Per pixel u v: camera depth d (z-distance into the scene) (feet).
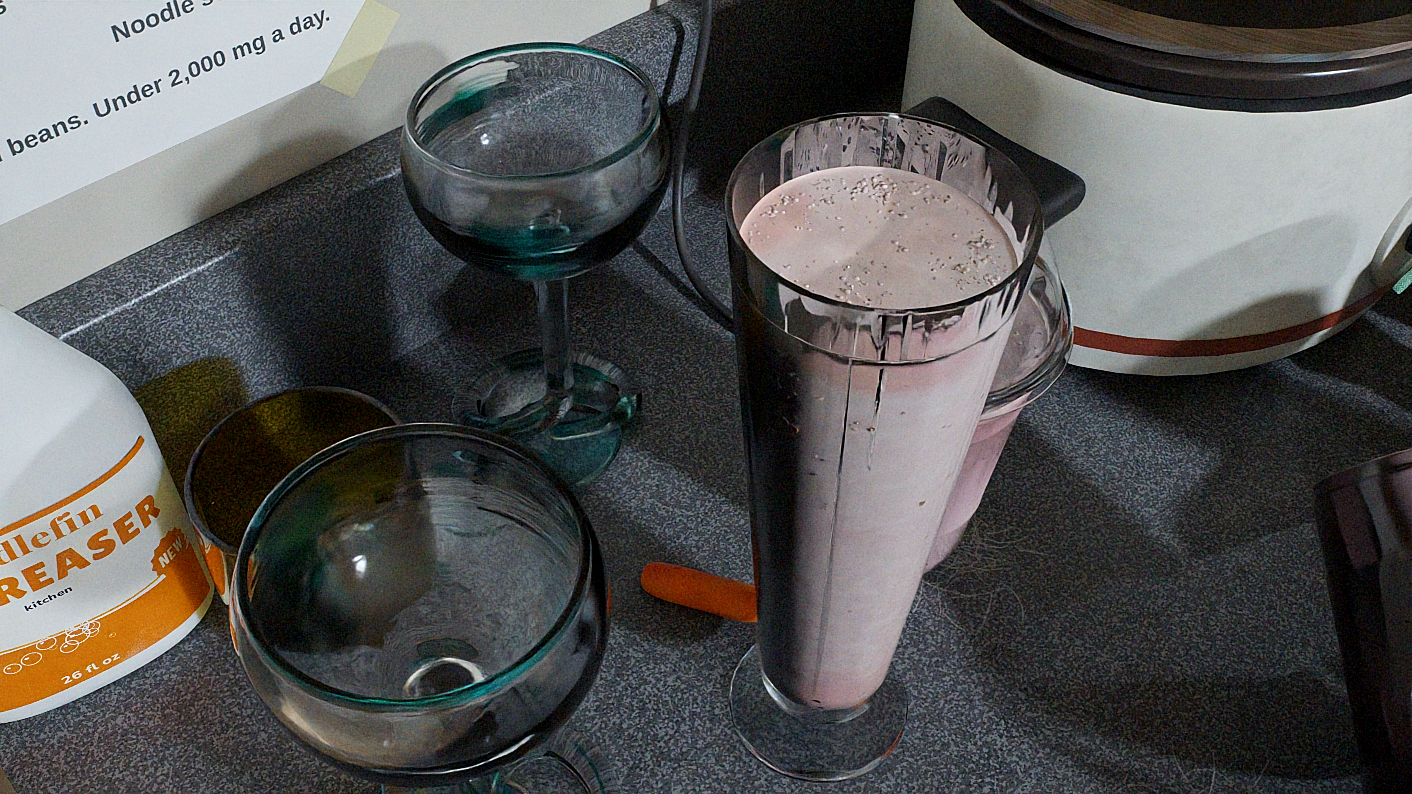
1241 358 1.908
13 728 1.581
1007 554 1.769
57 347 1.388
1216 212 1.694
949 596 1.723
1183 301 1.806
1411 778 1.309
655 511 1.814
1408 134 1.669
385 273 1.891
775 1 2.142
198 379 1.764
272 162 1.739
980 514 1.814
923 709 1.612
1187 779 1.549
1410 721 1.317
